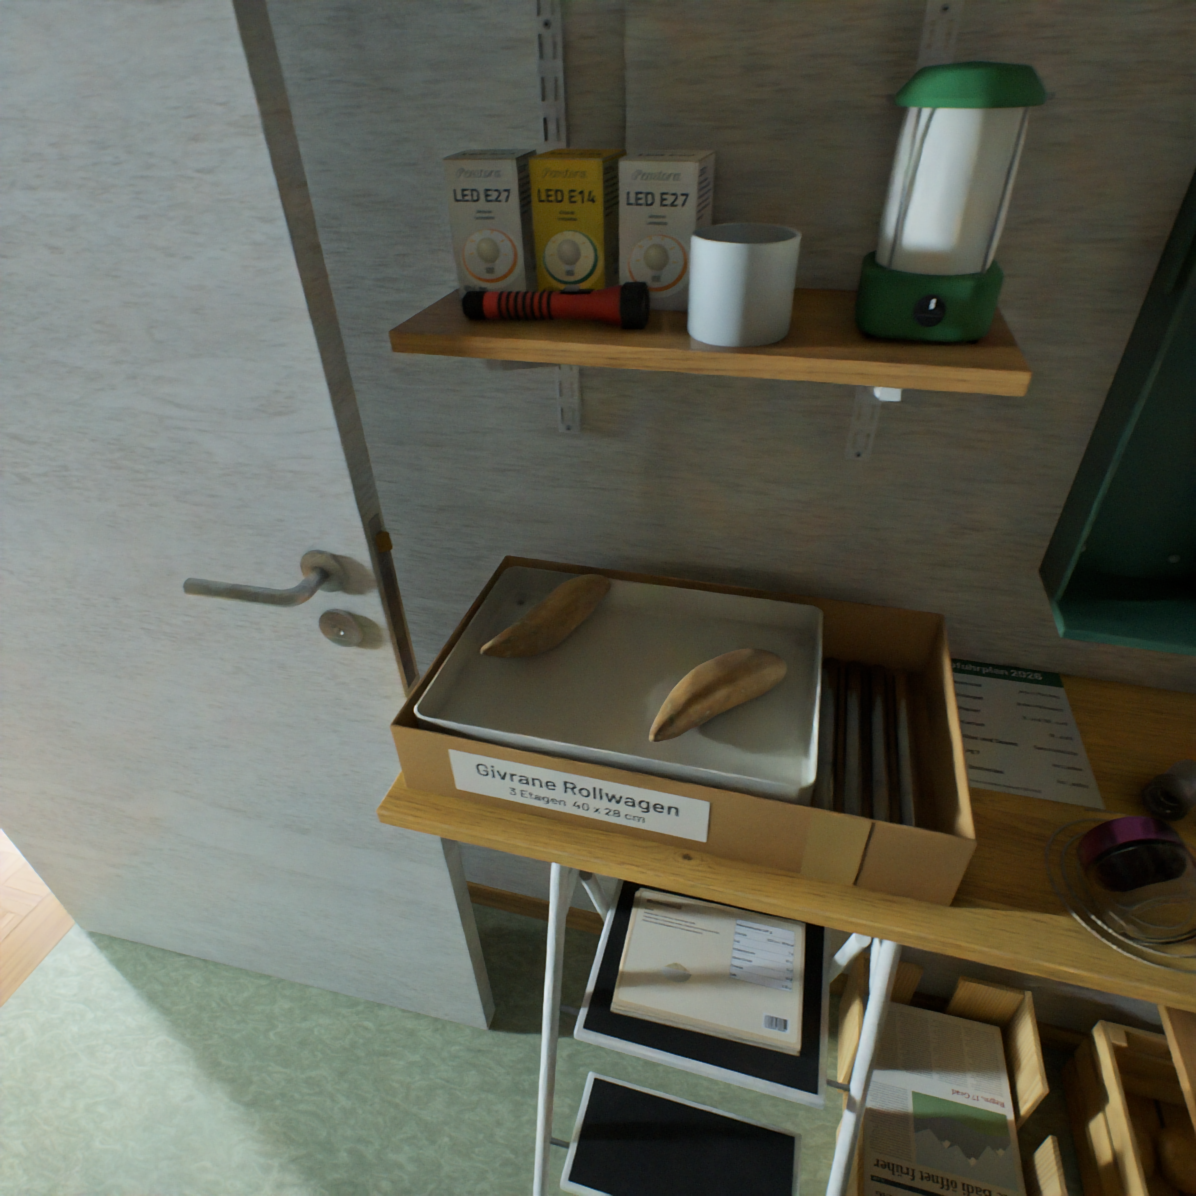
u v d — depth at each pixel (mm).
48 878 1473
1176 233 610
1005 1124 1183
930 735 830
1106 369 717
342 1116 1305
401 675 874
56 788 1241
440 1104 1316
